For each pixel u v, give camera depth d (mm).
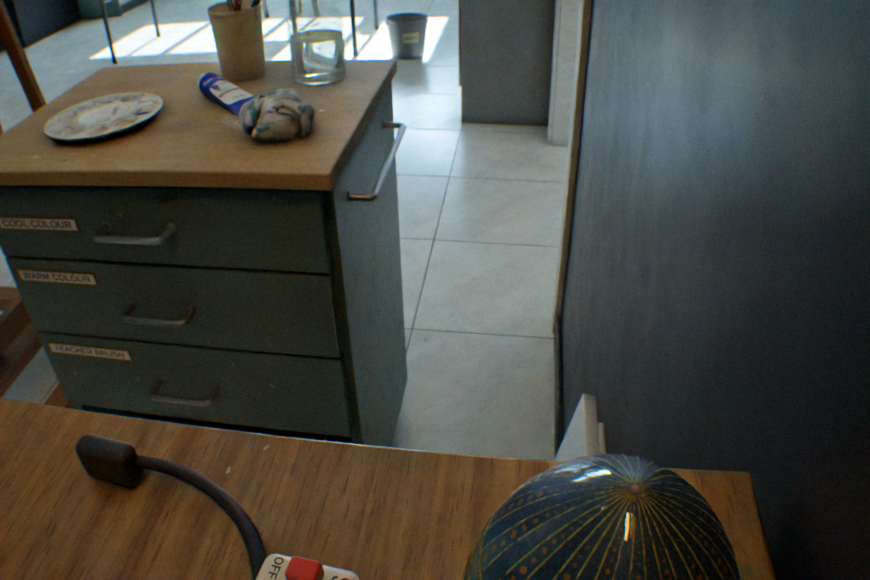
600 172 1042
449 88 3272
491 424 1505
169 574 260
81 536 273
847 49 233
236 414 1020
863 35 220
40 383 1635
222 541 273
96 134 824
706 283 429
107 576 258
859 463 213
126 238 803
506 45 2674
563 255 1602
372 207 1006
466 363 1670
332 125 840
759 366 322
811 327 264
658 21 610
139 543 272
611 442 770
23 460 308
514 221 2216
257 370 955
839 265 241
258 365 949
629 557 126
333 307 867
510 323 1790
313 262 828
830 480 233
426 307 1856
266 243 821
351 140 812
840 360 235
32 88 1298
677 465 466
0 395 1434
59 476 300
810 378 261
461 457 309
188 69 1074
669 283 536
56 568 260
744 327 349
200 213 808
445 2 4854
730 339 372
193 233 828
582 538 131
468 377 1630
